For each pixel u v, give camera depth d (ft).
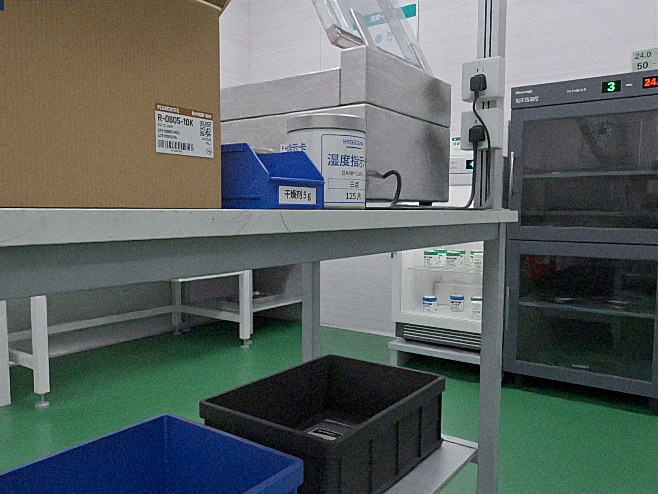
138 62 1.574
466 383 7.685
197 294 11.432
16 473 2.714
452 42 9.484
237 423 3.459
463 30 9.356
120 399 6.971
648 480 4.940
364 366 4.698
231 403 3.917
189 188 1.748
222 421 3.542
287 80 3.321
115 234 1.379
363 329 10.937
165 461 3.458
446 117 3.884
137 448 3.286
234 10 11.883
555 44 8.502
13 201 1.314
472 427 6.127
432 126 3.705
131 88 1.560
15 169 1.314
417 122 3.521
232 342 9.985
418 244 2.964
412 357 8.828
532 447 5.617
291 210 1.942
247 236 1.882
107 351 9.312
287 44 11.649
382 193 3.201
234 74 11.978
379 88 3.114
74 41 1.417
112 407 6.689
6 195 1.301
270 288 12.371
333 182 2.314
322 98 3.175
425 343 8.385
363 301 10.905
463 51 9.378
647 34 7.773
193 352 9.274
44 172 1.371
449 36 9.510
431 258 8.446
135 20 1.559
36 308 6.535
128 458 3.239
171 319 10.915
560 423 6.255
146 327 10.442
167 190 1.679
